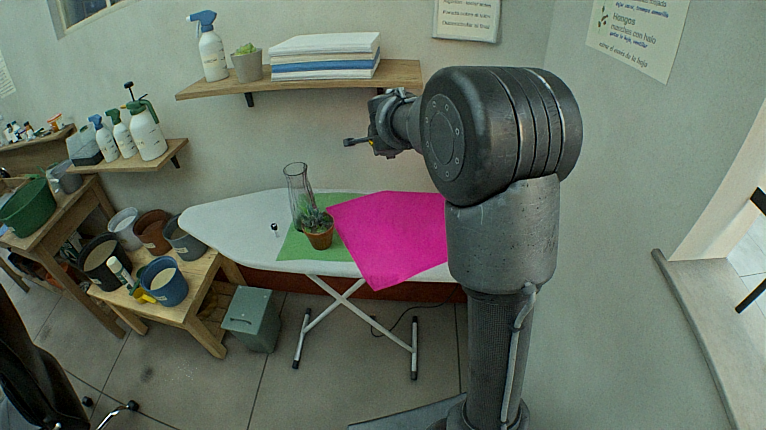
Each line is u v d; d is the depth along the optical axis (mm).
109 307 1306
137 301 1048
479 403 281
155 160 933
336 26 790
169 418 1062
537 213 197
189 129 1041
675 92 317
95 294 1066
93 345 1271
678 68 301
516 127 174
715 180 254
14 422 441
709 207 272
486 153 175
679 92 308
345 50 634
